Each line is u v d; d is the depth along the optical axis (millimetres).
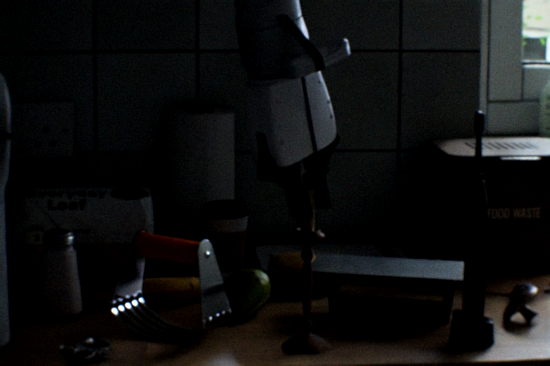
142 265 1753
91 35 2103
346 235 2189
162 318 1765
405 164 2178
